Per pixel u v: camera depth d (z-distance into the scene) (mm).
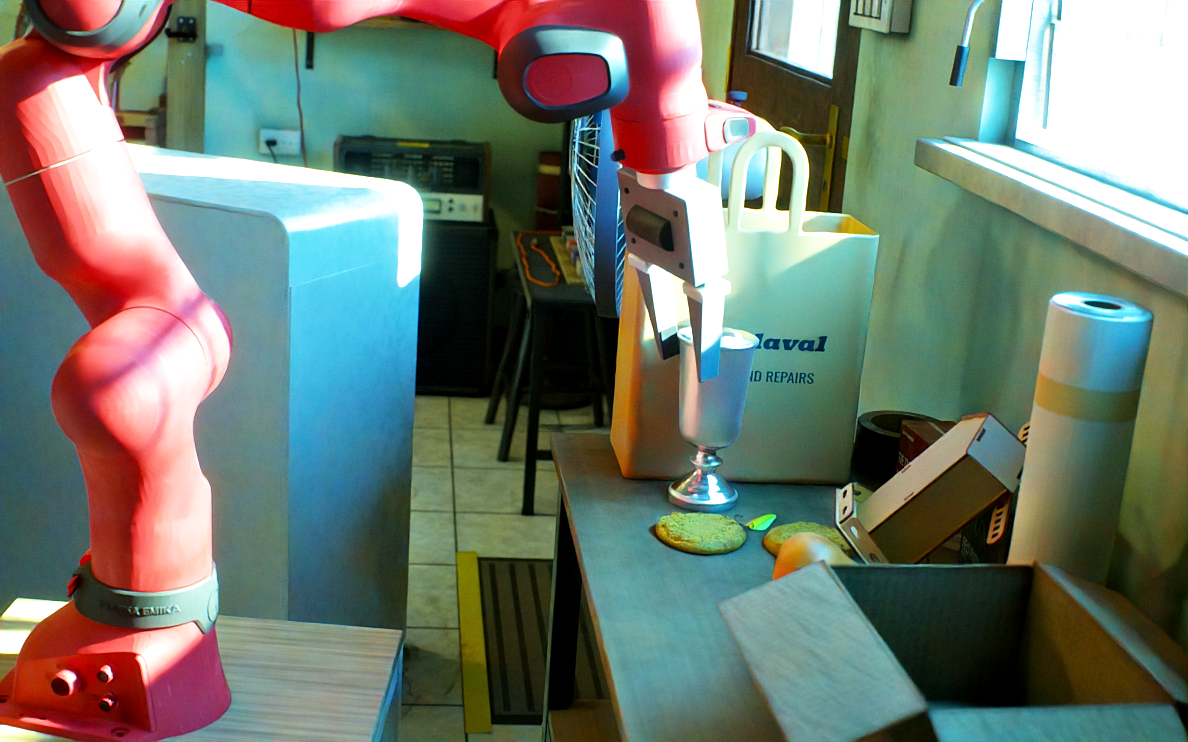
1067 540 1145
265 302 2201
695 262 1344
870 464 1631
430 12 1350
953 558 1410
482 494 3579
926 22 1875
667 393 1537
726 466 1567
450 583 3073
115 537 1297
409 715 2537
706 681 1137
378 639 1566
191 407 1270
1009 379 1577
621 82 1269
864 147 2127
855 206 2162
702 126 1314
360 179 2494
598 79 1261
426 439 3937
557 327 4312
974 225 1693
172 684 1335
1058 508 1142
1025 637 1107
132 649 1313
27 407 2469
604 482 1545
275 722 1384
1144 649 979
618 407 1622
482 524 3396
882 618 1093
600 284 1773
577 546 1386
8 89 1199
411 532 3319
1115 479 1136
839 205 2245
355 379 2383
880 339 2024
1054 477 1139
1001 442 1256
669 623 1232
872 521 1301
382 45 4396
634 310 1534
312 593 2378
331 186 2407
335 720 1397
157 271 1293
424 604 2967
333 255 2268
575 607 1743
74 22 1142
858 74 2166
